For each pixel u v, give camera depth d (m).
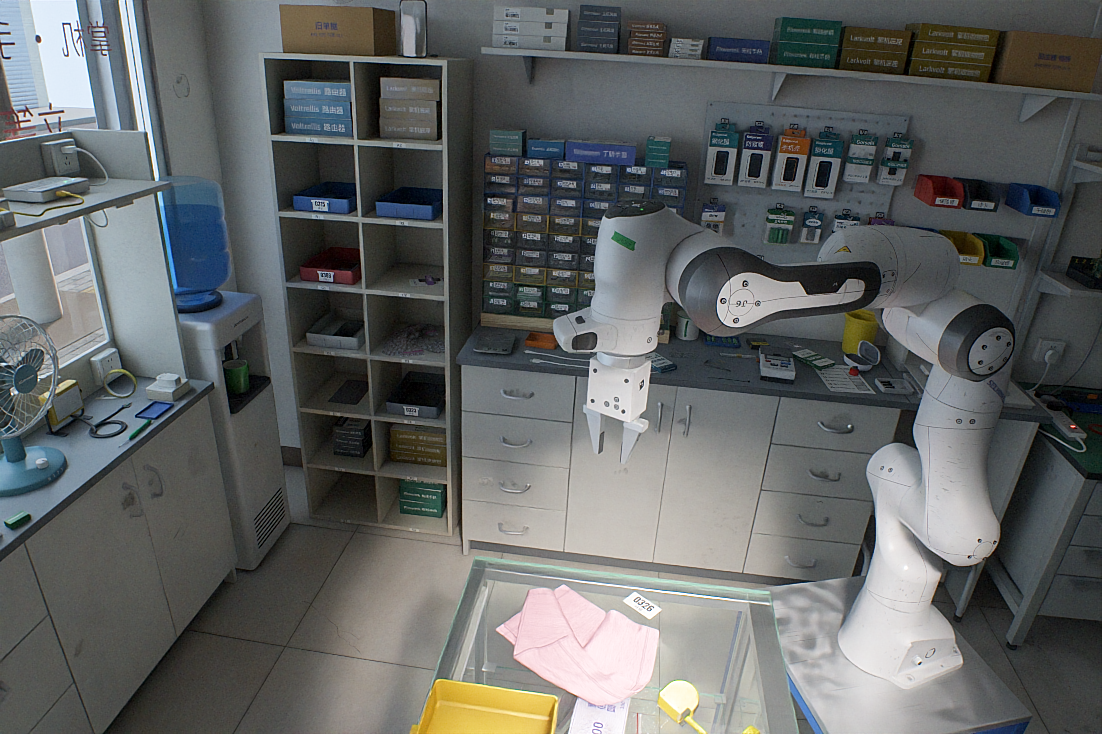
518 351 2.365
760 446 2.311
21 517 1.486
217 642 2.222
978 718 1.131
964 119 2.241
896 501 1.128
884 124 2.259
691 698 1.008
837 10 2.163
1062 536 2.140
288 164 2.345
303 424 2.667
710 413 2.285
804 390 2.203
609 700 1.015
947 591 2.613
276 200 2.297
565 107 2.391
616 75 2.328
